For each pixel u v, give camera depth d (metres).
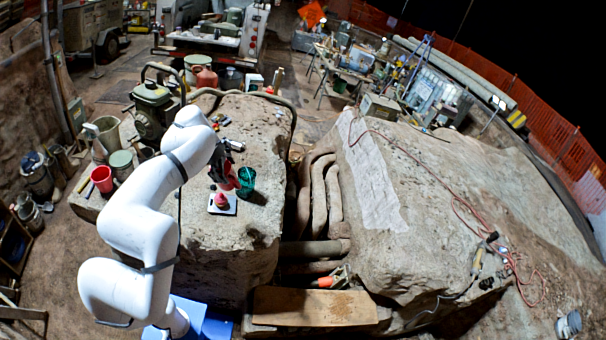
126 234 0.274
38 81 1.293
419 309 1.281
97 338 0.918
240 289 1.154
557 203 1.761
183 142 0.476
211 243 0.805
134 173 0.358
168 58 4.360
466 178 1.820
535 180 2.131
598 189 2.039
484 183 1.789
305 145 3.216
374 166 1.714
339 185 2.103
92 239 1.413
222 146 0.655
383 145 1.765
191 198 0.985
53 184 1.515
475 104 4.601
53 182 1.525
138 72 3.583
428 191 1.449
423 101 4.372
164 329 0.480
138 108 0.968
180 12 3.272
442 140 2.329
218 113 1.417
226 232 0.908
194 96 1.328
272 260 1.050
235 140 1.375
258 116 1.579
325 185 2.077
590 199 2.238
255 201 1.083
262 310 1.131
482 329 1.178
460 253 1.111
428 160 1.841
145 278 0.274
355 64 3.655
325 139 2.699
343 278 1.375
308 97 4.508
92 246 1.374
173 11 3.029
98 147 0.821
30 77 1.154
